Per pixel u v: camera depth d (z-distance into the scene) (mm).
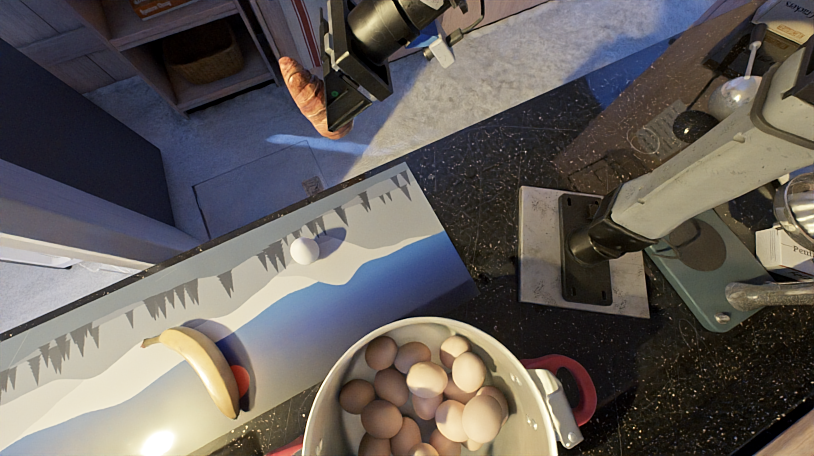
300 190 1501
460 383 369
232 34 1498
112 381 431
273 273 482
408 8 267
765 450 323
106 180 1097
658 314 475
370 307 468
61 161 946
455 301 473
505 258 498
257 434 416
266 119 1624
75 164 993
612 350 457
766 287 426
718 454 354
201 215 1456
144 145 1404
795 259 470
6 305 1310
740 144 215
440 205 525
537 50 1804
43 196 580
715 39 655
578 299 456
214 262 485
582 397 320
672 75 622
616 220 345
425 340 452
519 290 475
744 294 448
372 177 537
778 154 202
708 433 387
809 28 629
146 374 434
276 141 1584
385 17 272
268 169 1534
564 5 1925
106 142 1171
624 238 367
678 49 644
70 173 961
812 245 332
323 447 327
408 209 519
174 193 1484
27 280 1344
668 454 387
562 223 493
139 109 1629
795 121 181
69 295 1328
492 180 541
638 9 1926
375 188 530
